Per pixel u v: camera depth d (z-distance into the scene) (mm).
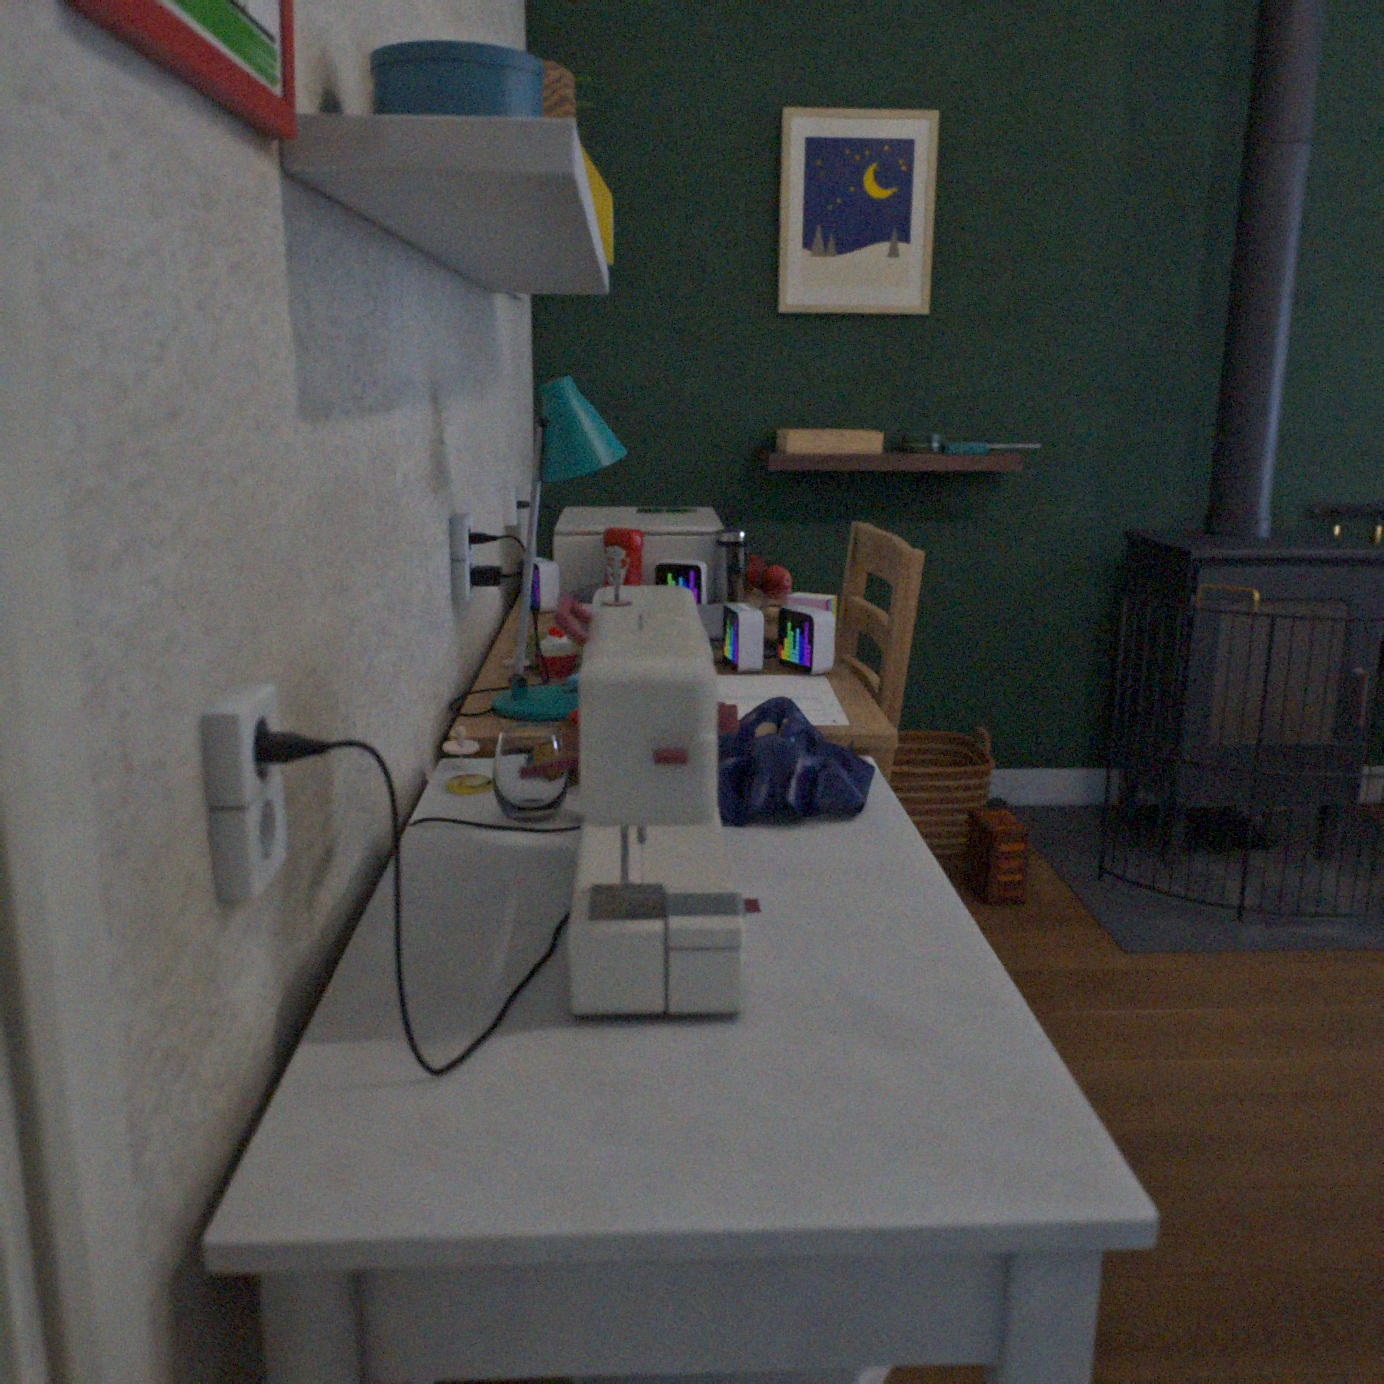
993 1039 951
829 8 3255
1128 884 3180
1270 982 2678
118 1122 615
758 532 3555
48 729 543
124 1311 622
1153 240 3428
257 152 907
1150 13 3296
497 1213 749
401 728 1463
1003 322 3457
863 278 3396
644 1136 826
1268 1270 1811
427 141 965
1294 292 3478
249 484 885
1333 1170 2042
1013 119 3339
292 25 919
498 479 2543
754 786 1408
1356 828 3593
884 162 3327
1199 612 3111
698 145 3314
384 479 1368
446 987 1024
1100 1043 2426
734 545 2570
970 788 3341
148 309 701
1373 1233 1892
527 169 973
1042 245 3416
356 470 1229
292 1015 991
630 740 918
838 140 3308
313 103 1068
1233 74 3341
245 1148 870
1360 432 3577
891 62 3292
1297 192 3140
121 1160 619
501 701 1809
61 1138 561
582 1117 846
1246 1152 2088
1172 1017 2527
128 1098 669
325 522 1104
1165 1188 1993
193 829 769
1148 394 3522
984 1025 971
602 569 2633
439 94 1074
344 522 1177
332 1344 769
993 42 3293
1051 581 3630
